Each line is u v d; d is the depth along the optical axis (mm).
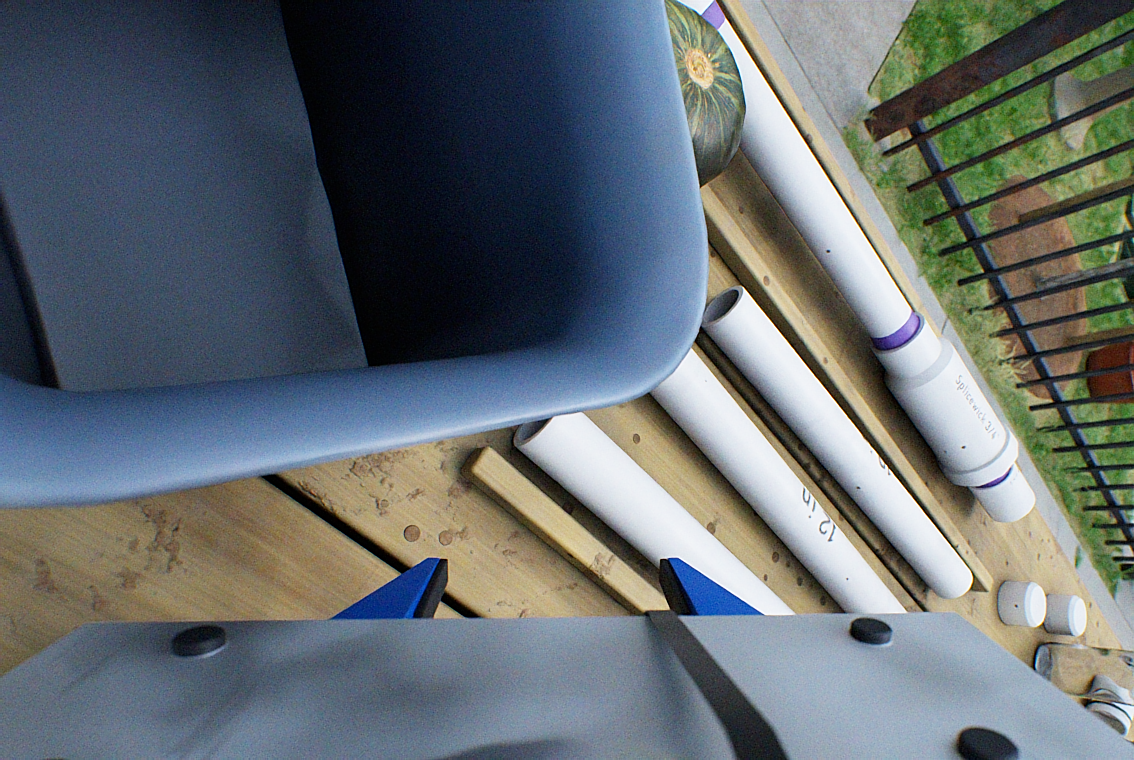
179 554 192
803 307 379
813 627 102
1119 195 1684
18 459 70
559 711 78
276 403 89
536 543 264
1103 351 2782
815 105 1696
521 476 248
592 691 82
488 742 71
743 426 303
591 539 266
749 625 102
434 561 162
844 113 1776
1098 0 1408
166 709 75
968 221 1937
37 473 69
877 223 1843
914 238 1987
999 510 461
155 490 75
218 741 70
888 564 420
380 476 228
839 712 80
